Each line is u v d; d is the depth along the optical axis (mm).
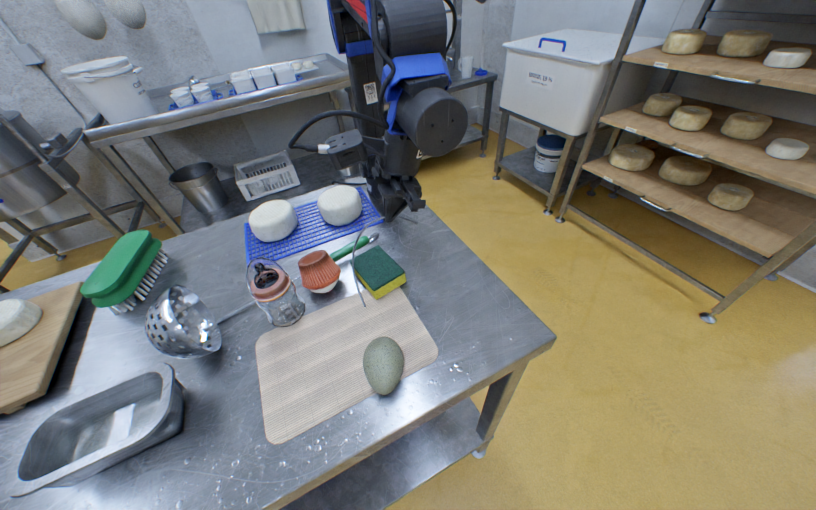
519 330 466
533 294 1545
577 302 1484
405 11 278
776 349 1231
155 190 2279
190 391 448
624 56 1256
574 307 1466
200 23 1834
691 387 1162
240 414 417
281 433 392
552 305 1486
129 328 546
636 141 1781
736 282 1476
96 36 1509
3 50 1573
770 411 1080
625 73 1439
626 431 1080
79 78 1324
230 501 347
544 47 1583
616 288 1520
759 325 1310
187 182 1876
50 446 373
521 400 1189
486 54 2736
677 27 1502
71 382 479
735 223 1199
